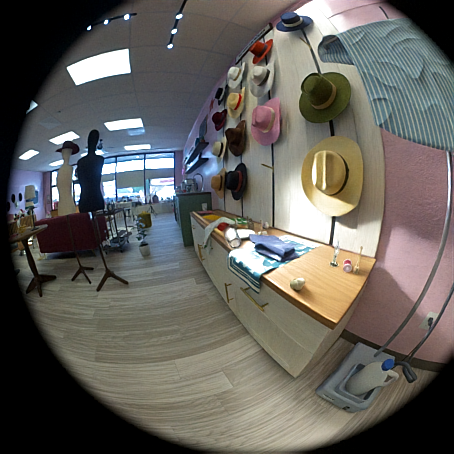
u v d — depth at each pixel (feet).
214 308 3.185
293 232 2.974
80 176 2.019
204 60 4.069
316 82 1.430
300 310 1.099
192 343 1.961
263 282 1.560
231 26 2.139
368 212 1.633
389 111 0.522
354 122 1.546
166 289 3.668
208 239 3.169
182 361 1.435
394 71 0.312
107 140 8.885
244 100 3.936
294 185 2.813
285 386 1.044
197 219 4.582
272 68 2.277
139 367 0.866
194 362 1.487
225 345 2.047
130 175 16.343
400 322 0.935
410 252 1.089
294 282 1.218
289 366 1.230
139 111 6.863
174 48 2.681
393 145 1.178
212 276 4.033
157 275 4.337
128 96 4.659
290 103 2.484
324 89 1.453
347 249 1.956
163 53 2.729
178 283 4.100
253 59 2.987
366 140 1.471
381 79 0.447
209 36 2.535
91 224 4.215
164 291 3.549
